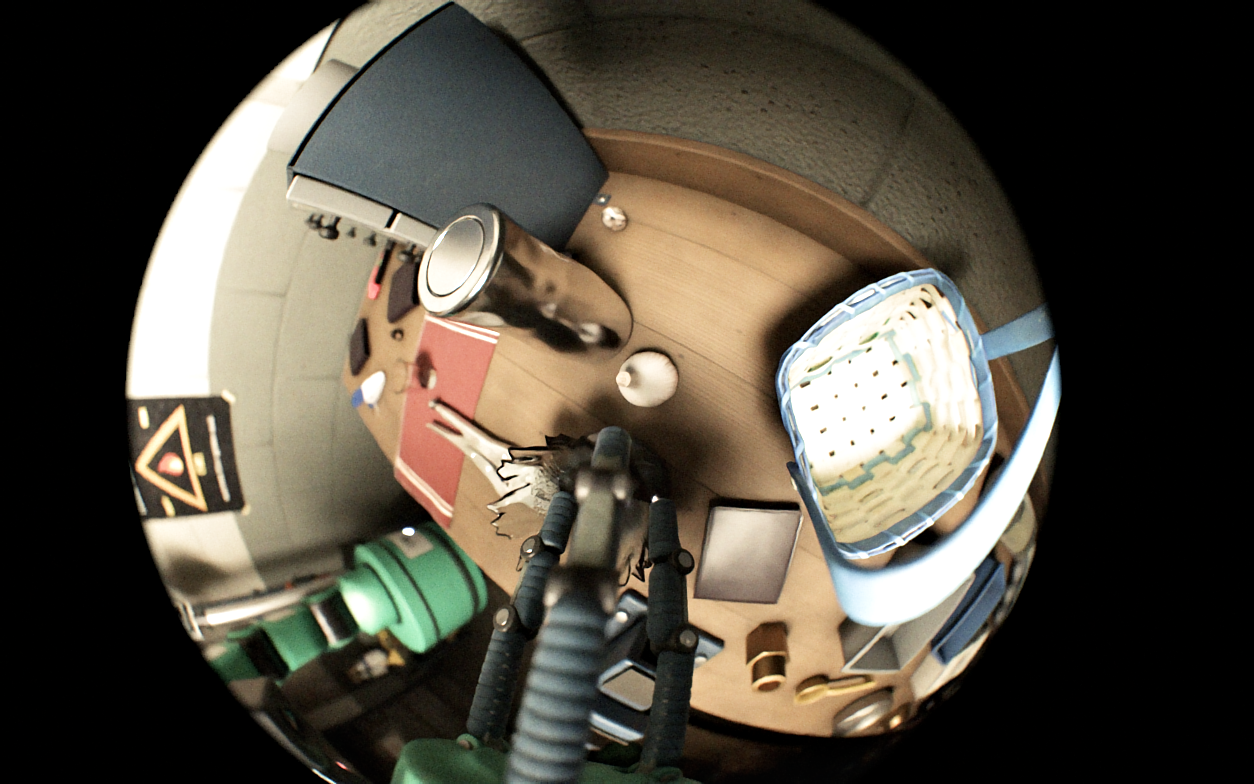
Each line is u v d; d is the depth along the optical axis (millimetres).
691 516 266
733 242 240
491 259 112
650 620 101
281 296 364
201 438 215
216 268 152
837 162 108
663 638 92
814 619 201
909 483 122
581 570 68
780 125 111
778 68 57
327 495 716
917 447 140
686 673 77
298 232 320
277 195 212
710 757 768
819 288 208
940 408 118
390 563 505
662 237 268
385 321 483
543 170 215
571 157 226
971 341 67
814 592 207
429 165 135
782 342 228
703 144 178
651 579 119
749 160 164
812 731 144
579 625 53
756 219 227
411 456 440
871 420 187
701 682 251
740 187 201
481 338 363
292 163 52
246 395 354
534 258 135
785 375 139
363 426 775
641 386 232
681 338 267
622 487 96
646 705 183
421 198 149
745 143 155
